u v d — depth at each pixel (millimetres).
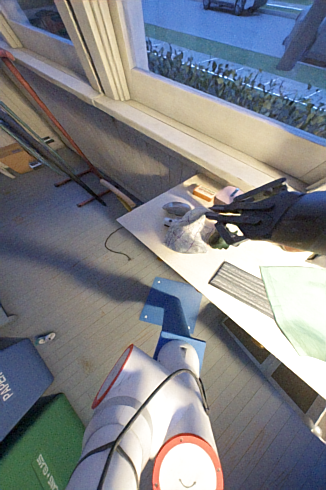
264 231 126
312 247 93
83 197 1253
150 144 475
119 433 156
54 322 855
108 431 157
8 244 1064
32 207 1206
